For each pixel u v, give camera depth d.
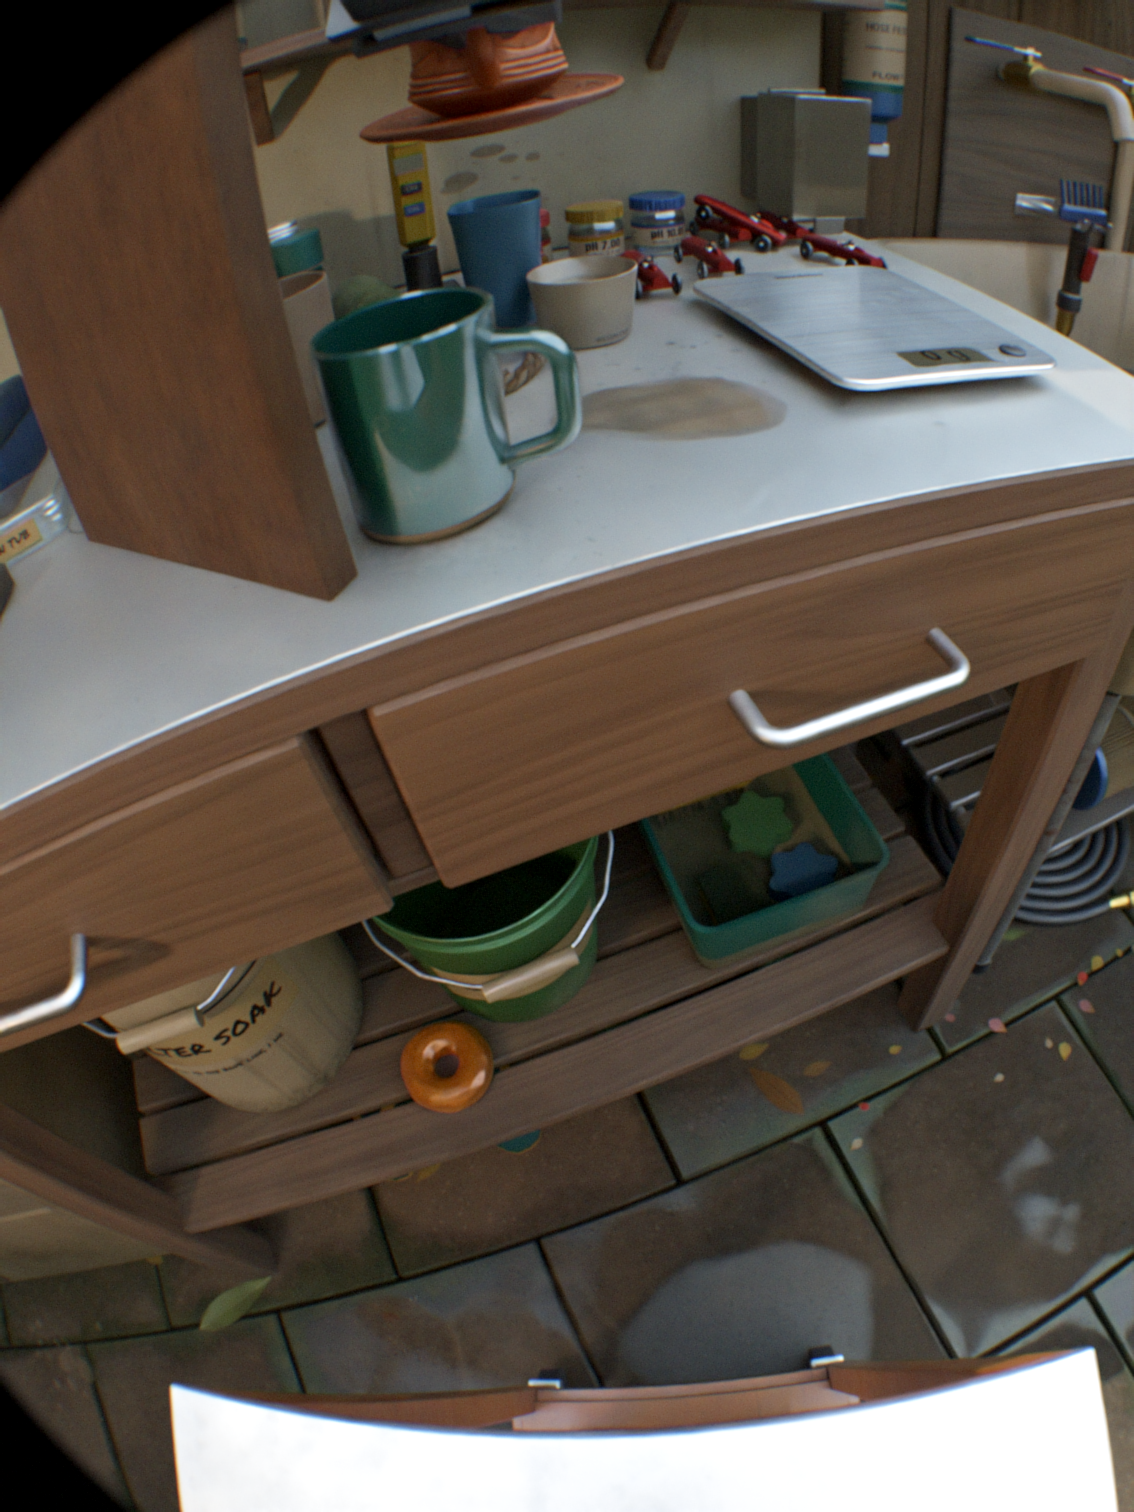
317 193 0.518
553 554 0.330
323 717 0.309
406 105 0.489
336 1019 0.803
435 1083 0.793
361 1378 0.791
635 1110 1.050
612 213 0.566
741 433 0.395
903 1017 1.129
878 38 0.525
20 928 0.298
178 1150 0.749
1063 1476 0.190
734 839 0.994
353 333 0.307
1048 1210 0.939
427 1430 0.207
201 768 0.295
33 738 0.275
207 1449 0.185
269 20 0.358
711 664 0.392
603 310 0.455
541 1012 0.865
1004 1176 0.975
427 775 0.363
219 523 0.306
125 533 0.349
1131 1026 1.098
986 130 0.703
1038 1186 0.962
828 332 0.450
